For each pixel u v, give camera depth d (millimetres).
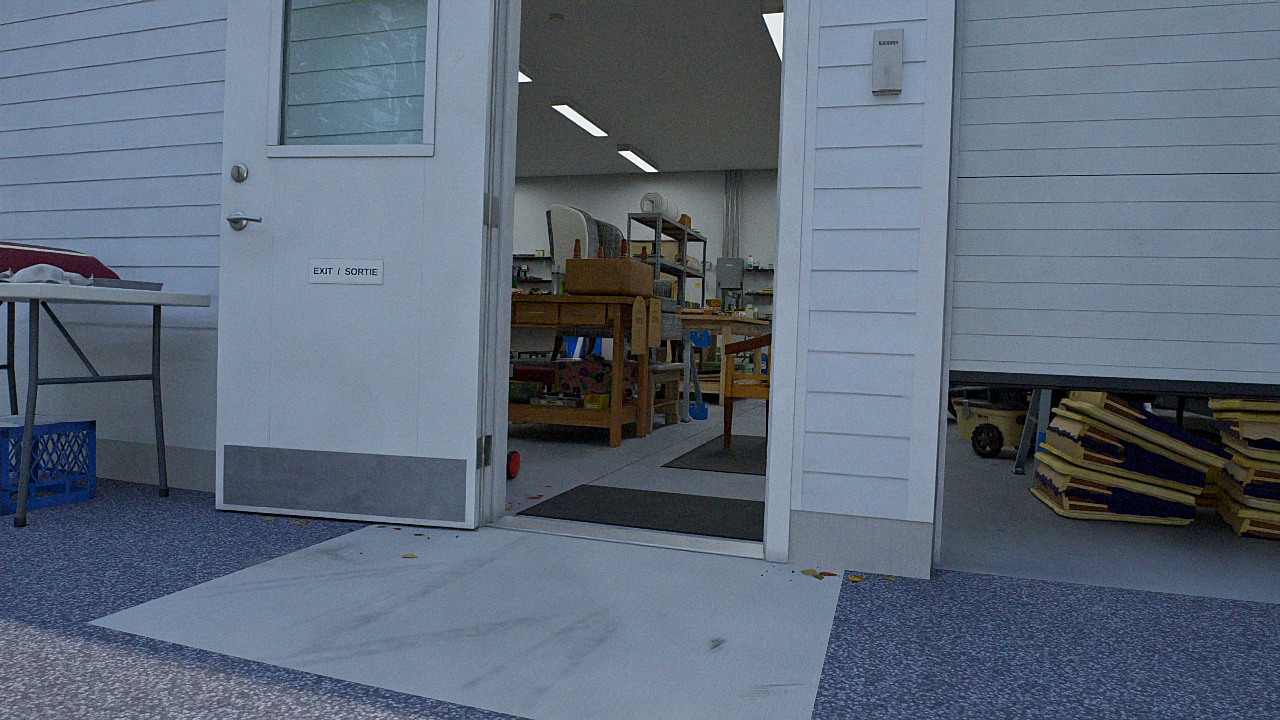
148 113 3032
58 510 2586
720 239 11224
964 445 5187
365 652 1565
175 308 3007
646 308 4999
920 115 2171
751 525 2740
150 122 3034
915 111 2176
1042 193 2247
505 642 1646
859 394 2237
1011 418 4561
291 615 1747
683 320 7802
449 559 2228
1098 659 1641
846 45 2227
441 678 1462
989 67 2283
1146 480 2953
